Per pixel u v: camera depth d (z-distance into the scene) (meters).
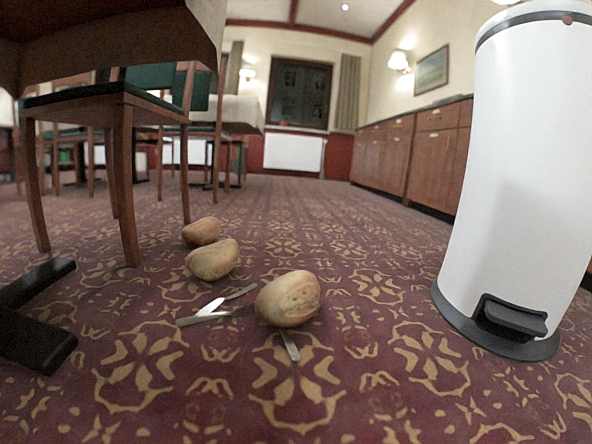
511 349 0.272
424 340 0.337
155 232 0.719
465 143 1.084
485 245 0.347
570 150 0.203
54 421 0.108
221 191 1.706
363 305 0.445
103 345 0.238
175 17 0.396
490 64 0.302
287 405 0.219
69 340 0.201
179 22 0.403
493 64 0.294
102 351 0.228
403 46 2.346
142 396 0.188
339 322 0.388
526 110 0.250
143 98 0.436
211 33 0.349
